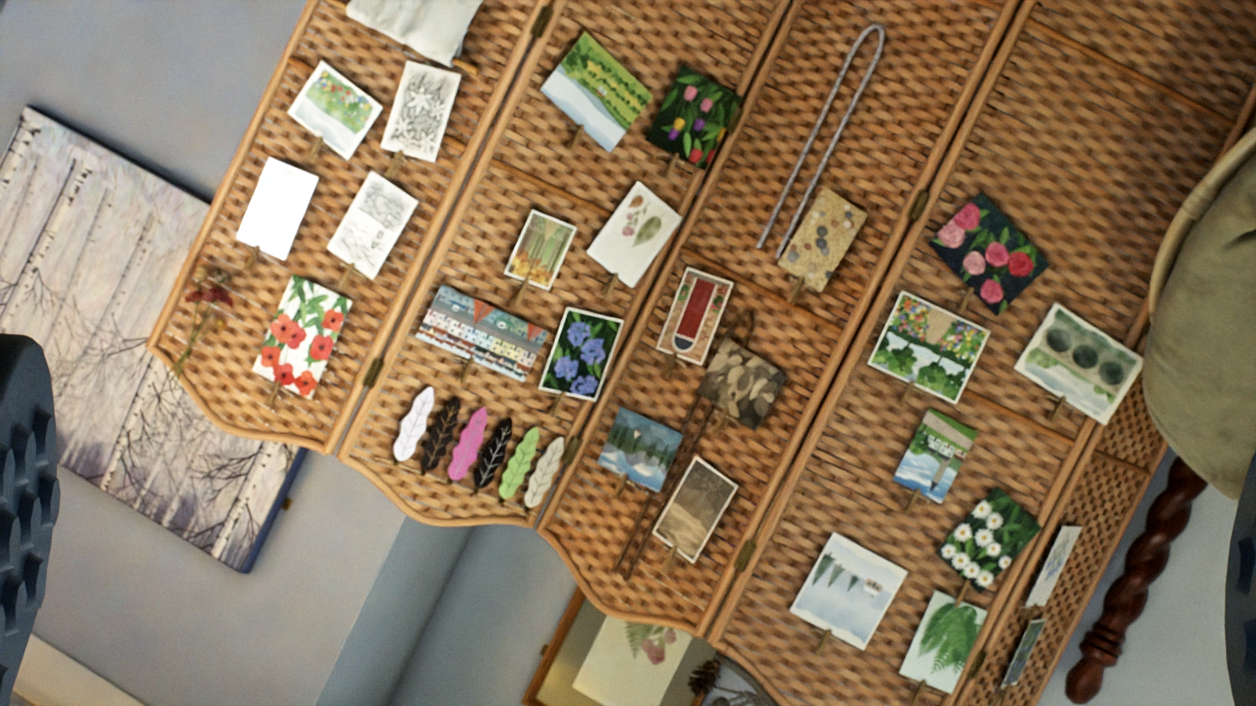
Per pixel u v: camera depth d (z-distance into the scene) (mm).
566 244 4246
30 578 132
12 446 127
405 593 4976
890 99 4166
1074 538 4286
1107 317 4140
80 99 5169
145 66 5120
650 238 4329
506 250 4209
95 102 5155
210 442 4945
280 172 4253
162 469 4978
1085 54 4077
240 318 4273
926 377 4110
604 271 4320
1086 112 4088
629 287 4362
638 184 4281
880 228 4121
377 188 4174
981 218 4083
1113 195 4114
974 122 4070
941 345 4105
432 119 4146
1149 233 4127
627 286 4356
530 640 5052
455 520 4324
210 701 4934
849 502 4140
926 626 4165
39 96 5205
